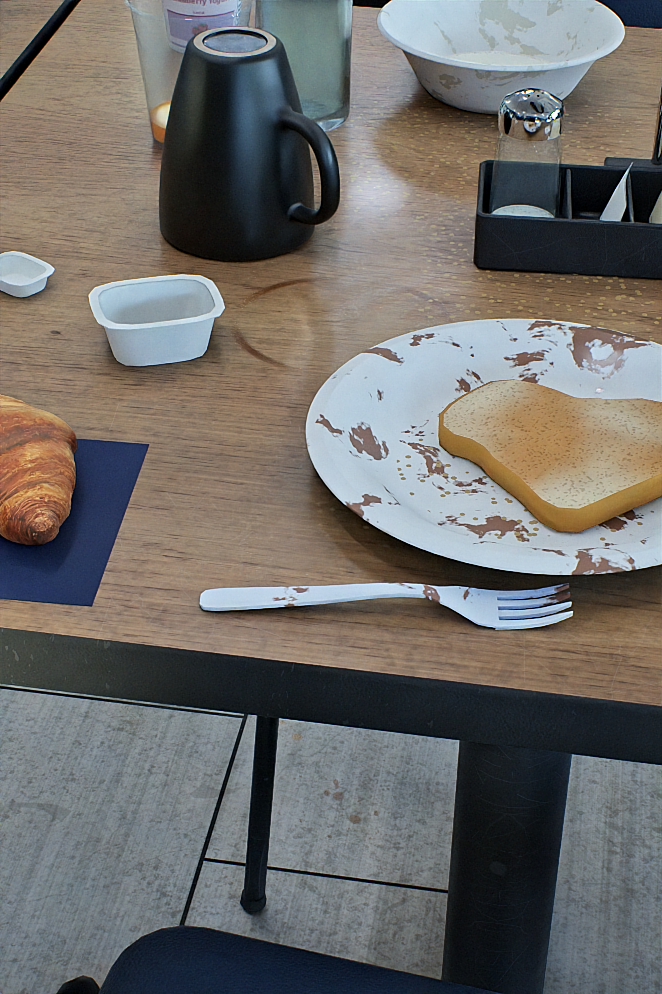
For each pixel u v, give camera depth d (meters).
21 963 1.590
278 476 0.865
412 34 1.261
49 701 1.869
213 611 0.781
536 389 0.896
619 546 0.790
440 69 1.190
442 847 1.712
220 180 1.015
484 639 0.769
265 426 0.901
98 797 1.758
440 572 0.806
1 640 0.770
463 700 0.747
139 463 0.872
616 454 0.853
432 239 1.065
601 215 1.083
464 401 0.893
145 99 1.228
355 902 1.654
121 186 1.118
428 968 1.593
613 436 0.864
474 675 0.750
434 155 1.163
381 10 1.241
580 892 1.669
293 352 0.959
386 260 1.045
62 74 1.261
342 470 0.833
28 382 0.931
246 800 1.758
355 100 1.233
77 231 1.068
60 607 0.782
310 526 0.833
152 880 1.672
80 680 0.775
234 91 0.997
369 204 1.104
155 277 0.967
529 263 1.032
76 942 1.610
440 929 1.630
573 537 0.828
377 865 1.692
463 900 1.309
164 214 1.050
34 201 1.100
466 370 0.931
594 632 0.774
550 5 1.280
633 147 1.178
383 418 0.895
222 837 1.717
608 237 1.018
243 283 1.020
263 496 0.852
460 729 0.756
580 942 1.620
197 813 1.742
